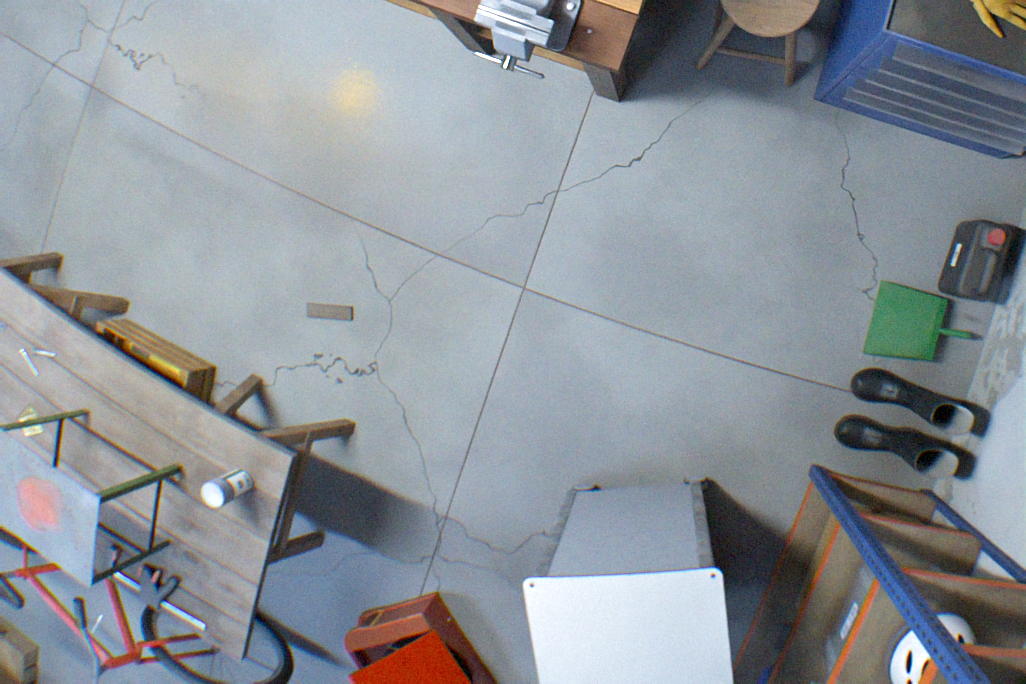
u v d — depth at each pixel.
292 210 2.634
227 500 1.567
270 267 2.580
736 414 2.494
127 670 2.085
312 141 2.697
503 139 2.714
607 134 2.724
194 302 2.534
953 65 1.899
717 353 2.550
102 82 2.728
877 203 2.675
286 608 2.243
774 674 1.800
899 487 2.424
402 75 2.762
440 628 2.146
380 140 2.704
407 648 2.002
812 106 2.755
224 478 1.614
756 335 2.562
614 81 2.416
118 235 2.582
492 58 1.836
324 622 2.238
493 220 2.645
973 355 2.542
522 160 2.697
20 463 1.330
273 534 1.694
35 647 2.038
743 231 2.649
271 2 2.819
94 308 2.351
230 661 2.154
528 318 2.566
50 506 1.309
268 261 2.585
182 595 1.607
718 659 1.530
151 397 1.760
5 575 1.615
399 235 2.624
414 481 2.407
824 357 2.544
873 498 2.326
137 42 2.771
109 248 2.567
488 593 2.305
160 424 1.741
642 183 2.685
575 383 2.514
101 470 1.690
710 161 2.706
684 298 2.591
